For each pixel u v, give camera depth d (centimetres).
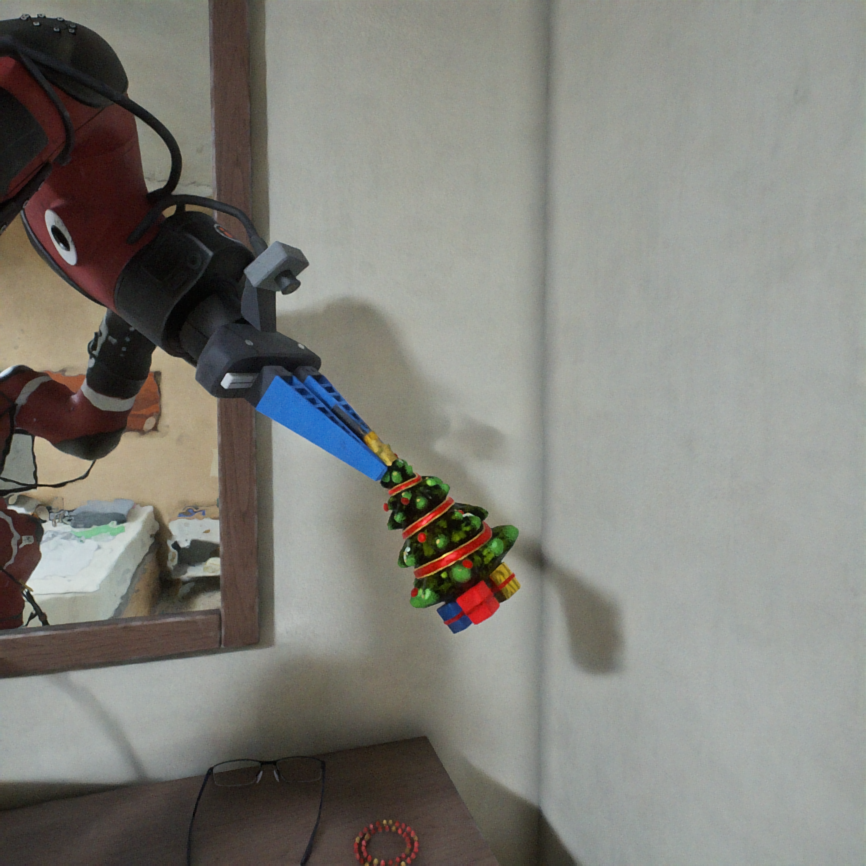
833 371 46.8
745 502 55.1
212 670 78.5
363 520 83.3
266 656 80.5
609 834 76.2
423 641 87.0
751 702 54.8
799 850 50.4
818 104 47.6
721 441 57.6
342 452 45.2
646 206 67.3
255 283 46.4
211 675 78.5
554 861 89.7
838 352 46.4
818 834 48.7
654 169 66.0
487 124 85.3
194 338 47.2
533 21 86.4
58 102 36.4
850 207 45.3
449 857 63.7
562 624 86.3
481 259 86.2
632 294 70.0
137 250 47.0
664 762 66.2
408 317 83.5
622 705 73.2
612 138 73.0
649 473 67.7
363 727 85.1
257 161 76.5
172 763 77.7
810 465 48.8
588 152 77.9
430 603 42.0
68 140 38.0
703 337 59.6
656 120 65.5
